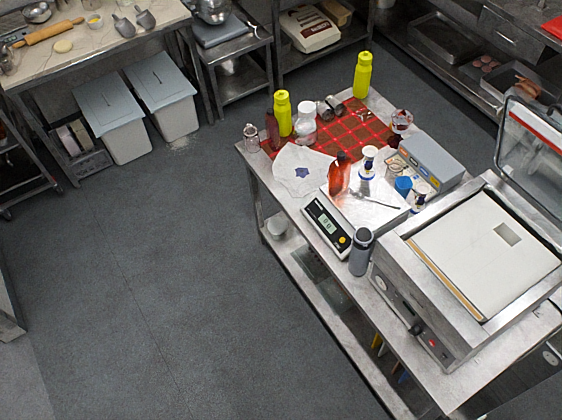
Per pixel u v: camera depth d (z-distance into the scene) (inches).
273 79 144.02
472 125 130.11
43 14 100.93
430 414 64.30
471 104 134.80
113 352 97.41
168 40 130.63
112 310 102.78
